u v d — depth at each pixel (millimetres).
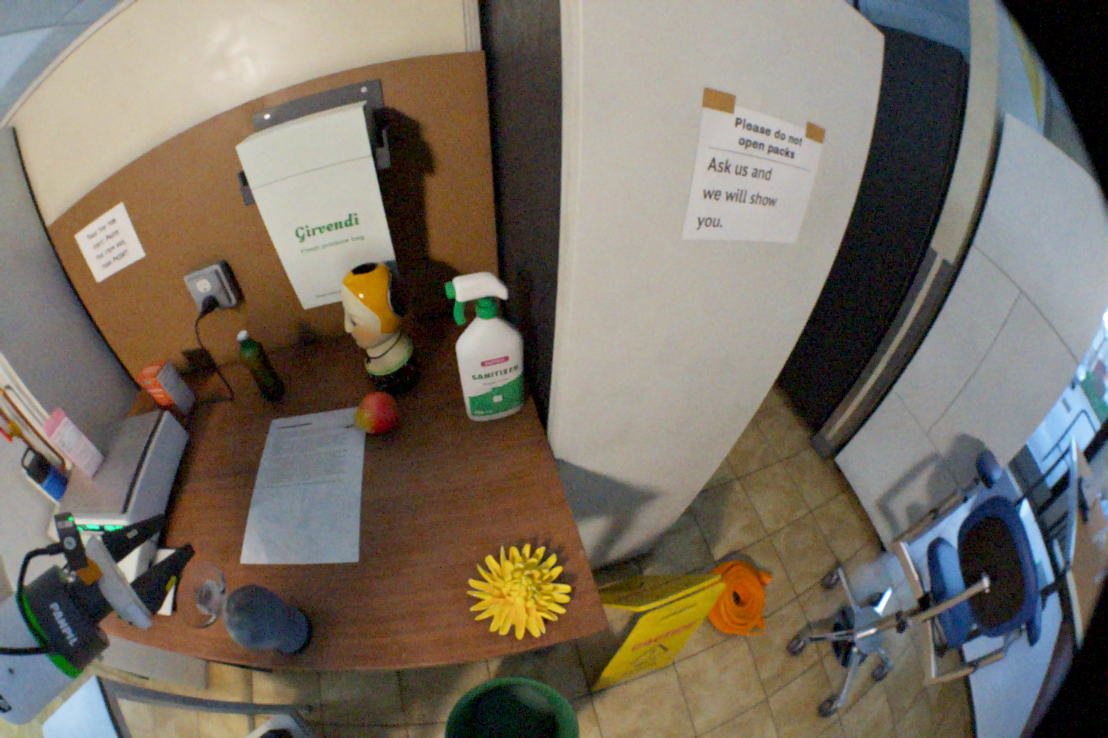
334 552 467
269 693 866
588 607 404
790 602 980
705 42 182
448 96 501
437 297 800
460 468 561
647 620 593
